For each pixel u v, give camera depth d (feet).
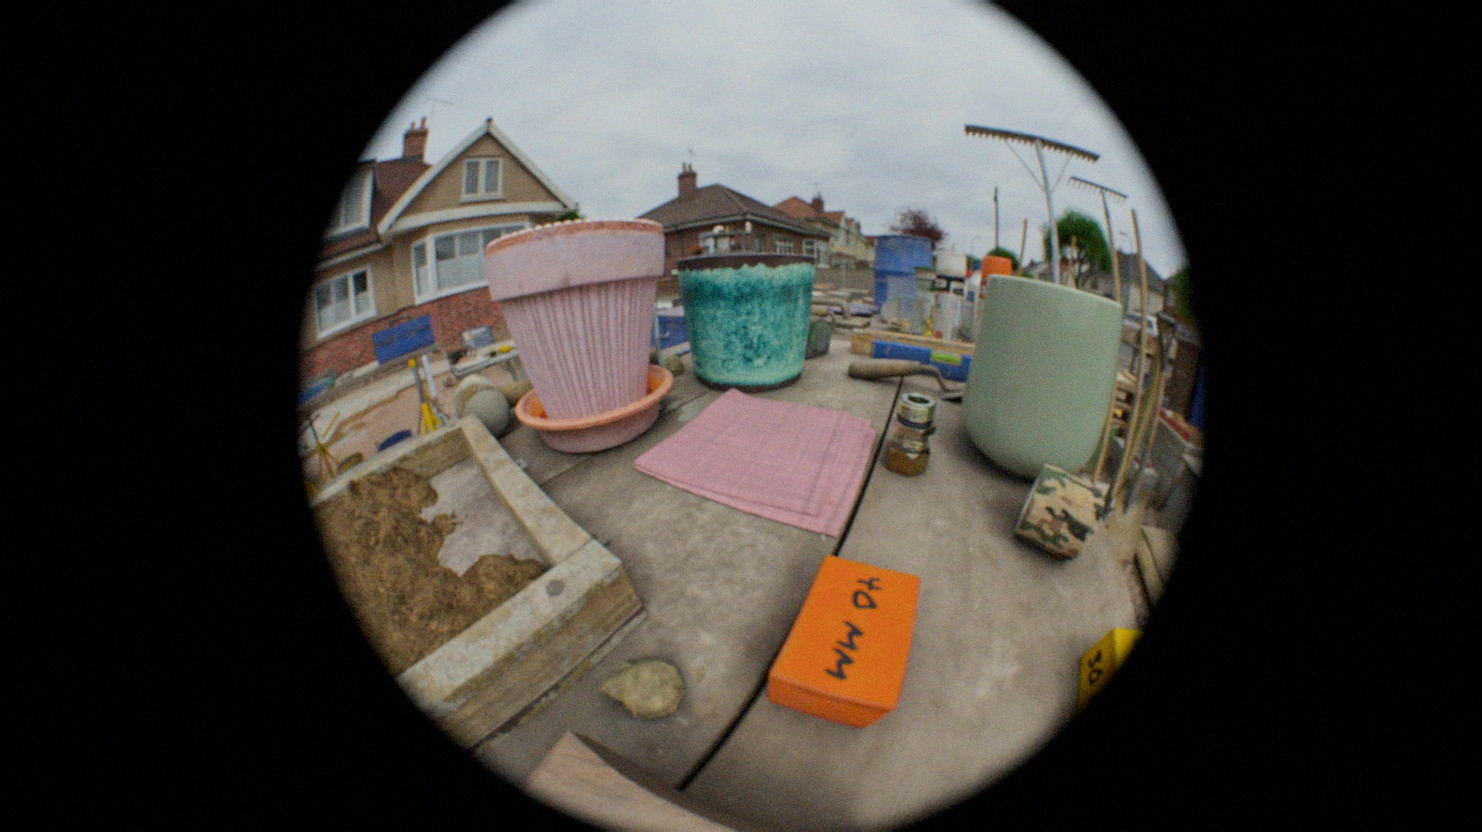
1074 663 0.185
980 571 0.440
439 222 11.564
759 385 1.294
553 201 18.634
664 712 0.249
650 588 0.474
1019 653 0.260
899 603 0.310
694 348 1.336
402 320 11.749
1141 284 1.707
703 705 0.284
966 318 2.067
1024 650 0.260
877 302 7.470
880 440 0.943
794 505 0.651
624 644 0.364
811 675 0.239
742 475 0.772
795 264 1.124
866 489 0.727
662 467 0.796
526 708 0.201
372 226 8.816
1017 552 0.452
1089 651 0.173
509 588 0.323
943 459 0.803
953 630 0.347
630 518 0.641
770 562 0.537
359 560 0.200
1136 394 1.947
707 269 1.102
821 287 29.539
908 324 2.114
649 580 0.491
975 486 0.674
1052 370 0.494
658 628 0.400
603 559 0.361
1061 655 0.214
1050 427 0.516
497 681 0.178
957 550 0.502
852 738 0.224
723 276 1.092
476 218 13.896
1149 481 2.347
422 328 3.834
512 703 0.185
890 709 0.188
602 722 0.235
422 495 0.503
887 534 0.576
